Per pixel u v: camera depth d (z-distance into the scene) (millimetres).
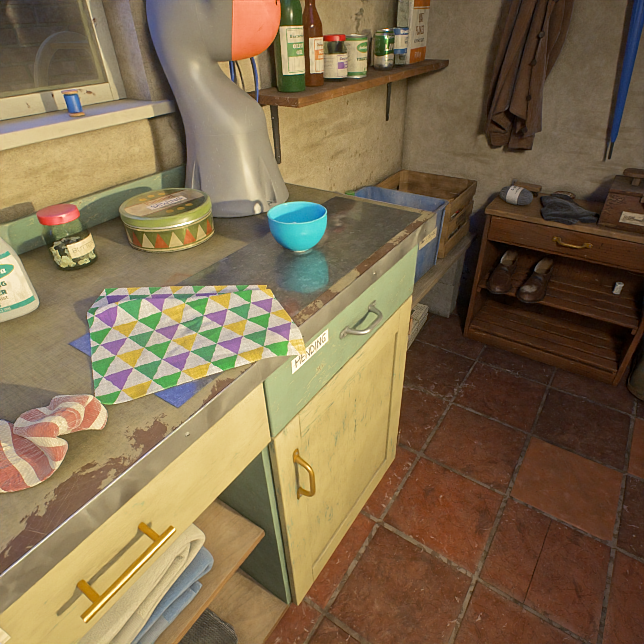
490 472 1454
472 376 1832
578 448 1523
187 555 756
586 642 1064
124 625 669
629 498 1366
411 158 2050
